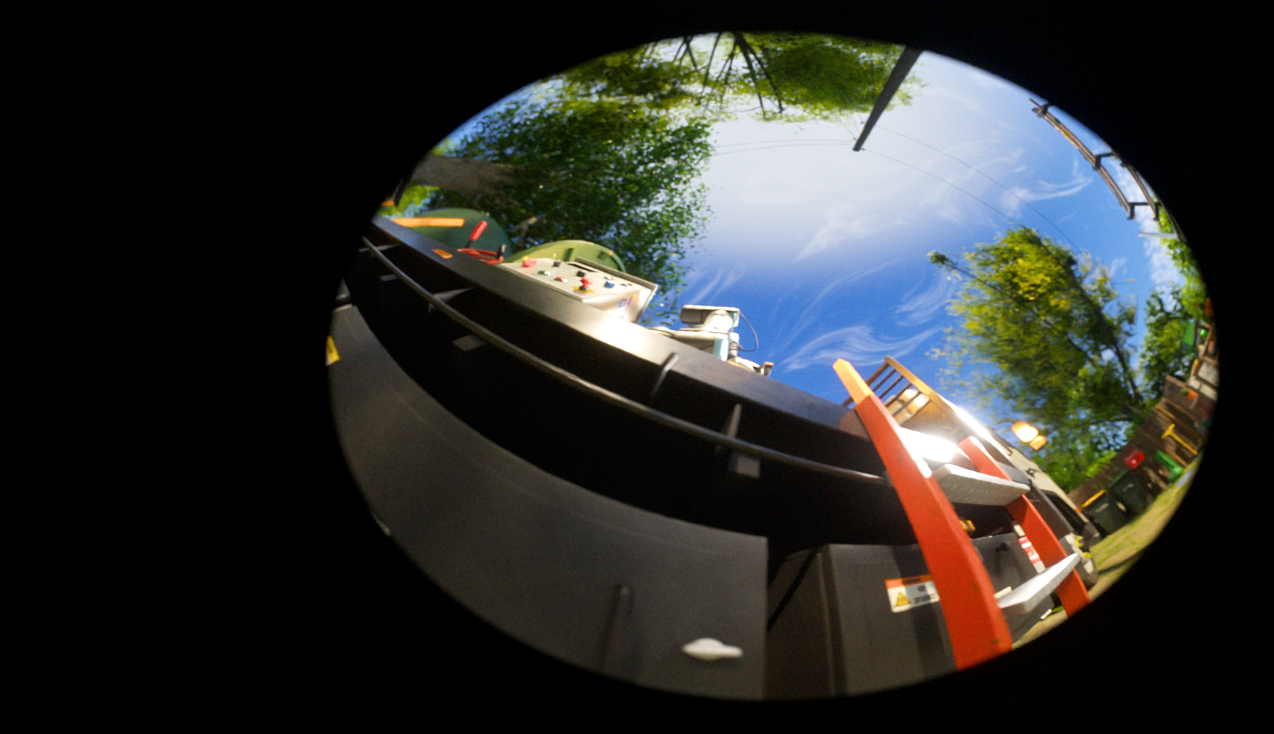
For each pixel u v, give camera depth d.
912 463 0.311
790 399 0.439
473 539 0.070
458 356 0.218
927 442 0.540
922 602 0.157
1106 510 1.285
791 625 0.151
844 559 0.224
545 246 1.044
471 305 0.328
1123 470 1.608
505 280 0.326
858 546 0.253
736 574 0.167
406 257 0.216
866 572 0.206
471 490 0.108
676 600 0.115
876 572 0.209
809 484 0.564
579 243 1.280
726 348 0.625
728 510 0.640
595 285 0.607
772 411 0.386
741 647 0.077
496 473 0.142
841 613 0.137
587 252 1.509
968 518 0.760
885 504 0.639
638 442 0.496
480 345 0.244
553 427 0.488
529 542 0.104
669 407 0.445
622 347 0.342
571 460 0.551
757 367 0.877
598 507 0.178
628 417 0.460
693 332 0.593
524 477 0.159
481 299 0.325
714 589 0.140
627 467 0.546
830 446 0.493
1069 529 0.347
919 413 1.517
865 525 0.723
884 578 0.199
